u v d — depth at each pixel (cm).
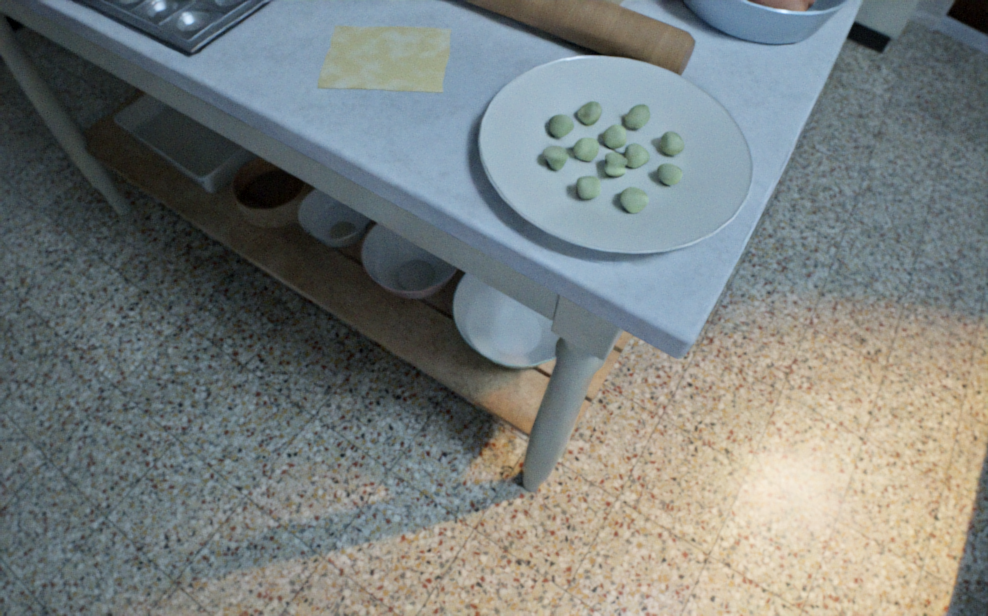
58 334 127.3
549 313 53.7
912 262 143.9
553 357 90.2
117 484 110.7
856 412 122.5
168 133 126.9
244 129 61.6
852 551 107.5
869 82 181.5
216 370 124.1
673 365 127.4
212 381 122.8
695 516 111.0
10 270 136.0
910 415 122.2
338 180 58.0
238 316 131.1
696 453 117.4
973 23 206.8
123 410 118.7
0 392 119.5
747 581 104.8
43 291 133.1
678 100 45.5
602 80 46.5
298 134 44.8
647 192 41.7
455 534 108.4
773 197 153.5
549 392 70.7
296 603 101.3
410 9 53.0
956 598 102.2
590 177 40.3
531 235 39.8
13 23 185.9
